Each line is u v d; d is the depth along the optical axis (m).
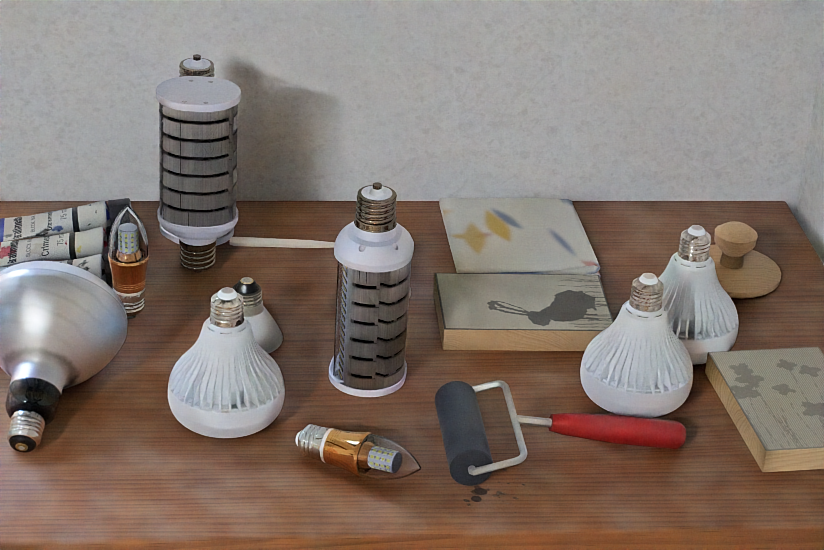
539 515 1.470
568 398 1.617
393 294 1.563
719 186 1.980
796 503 1.502
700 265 1.649
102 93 1.856
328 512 1.459
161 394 1.588
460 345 1.673
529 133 1.927
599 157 1.948
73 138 1.876
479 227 1.866
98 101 1.860
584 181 1.960
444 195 1.950
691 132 1.946
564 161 1.946
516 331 1.670
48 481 1.474
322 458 1.502
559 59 1.891
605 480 1.516
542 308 1.704
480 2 1.853
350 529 1.442
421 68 1.880
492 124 1.917
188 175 1.707
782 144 1.964
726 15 1.887
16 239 1.794
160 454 1.513
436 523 1.454
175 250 1.804
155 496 1.464
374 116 1.899
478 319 1.681
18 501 1.449
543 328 1.674
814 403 1.592
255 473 1.498
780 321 1.750
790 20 1.897
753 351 1.660
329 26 1.848
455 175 1.941
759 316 1.756
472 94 1.899
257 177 1.918
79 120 1.867
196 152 1.683
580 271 1.804
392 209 1.550
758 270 1.803
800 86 1.934
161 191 1.723
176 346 1.655
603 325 1.684
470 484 1.497
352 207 1.901
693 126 1.943
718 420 1.600
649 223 1.906
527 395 1.618
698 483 1.519
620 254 1.846
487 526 1.454
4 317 1.523
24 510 1.440
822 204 1.920
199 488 1.477
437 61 1.878
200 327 1.685
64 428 1.537
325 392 1.605
